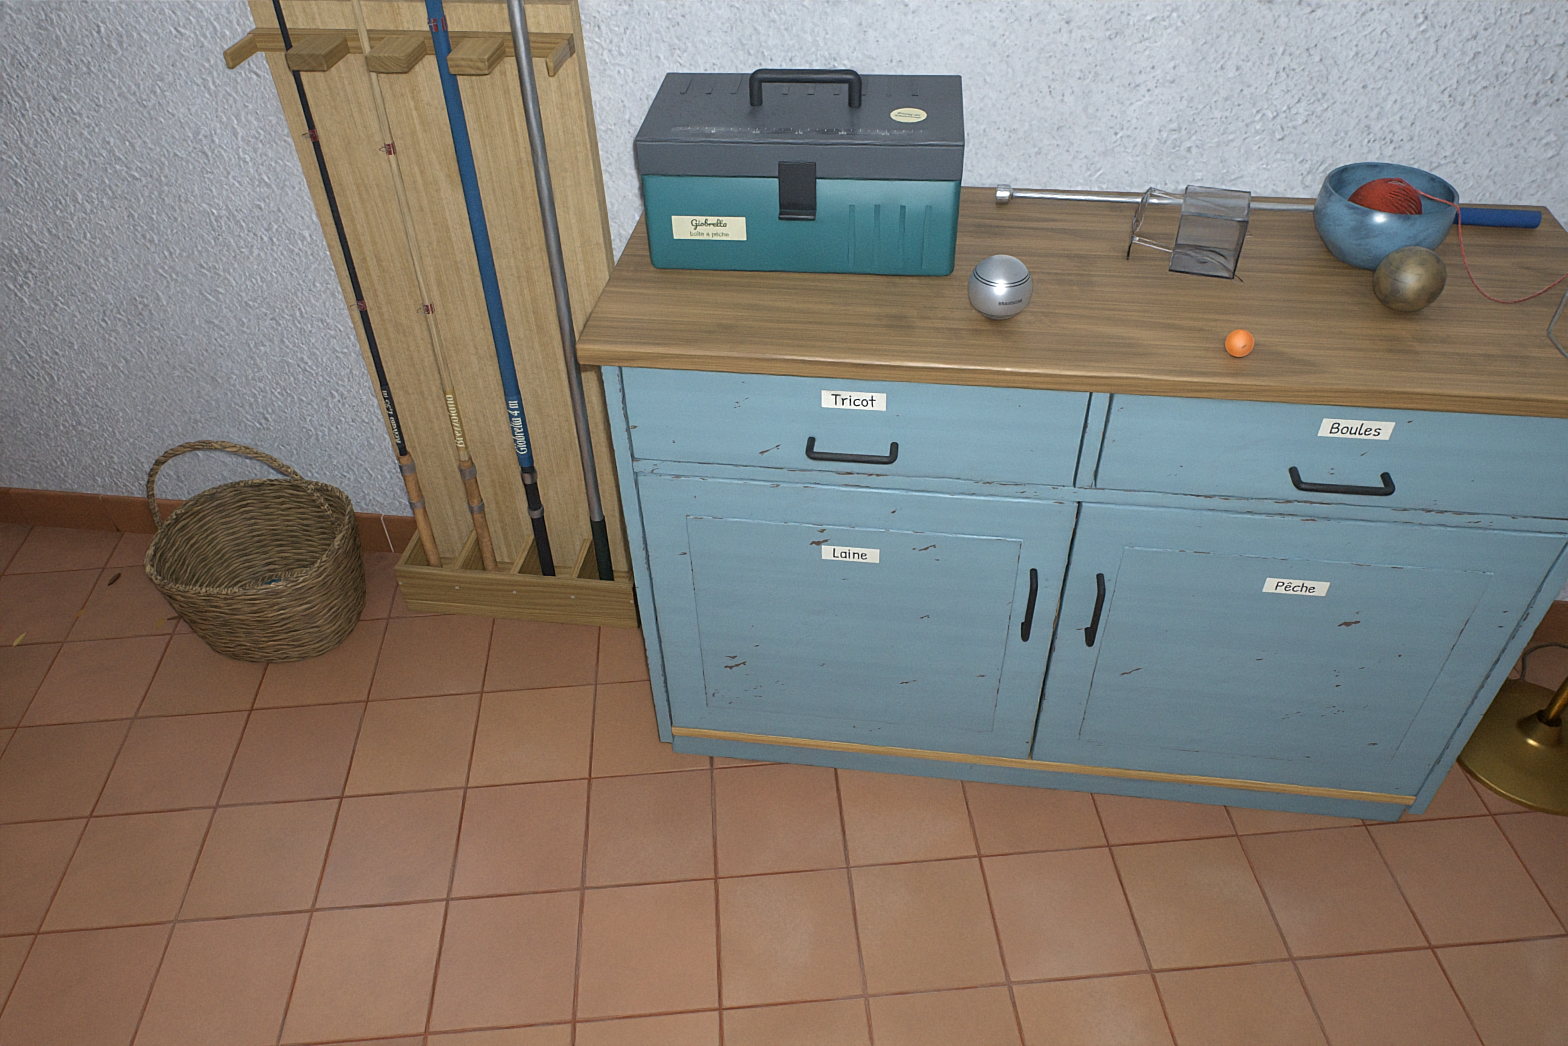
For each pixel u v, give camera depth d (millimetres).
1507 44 1371
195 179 1748
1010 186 1506
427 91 1556
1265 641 1463
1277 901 1627
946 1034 1496
